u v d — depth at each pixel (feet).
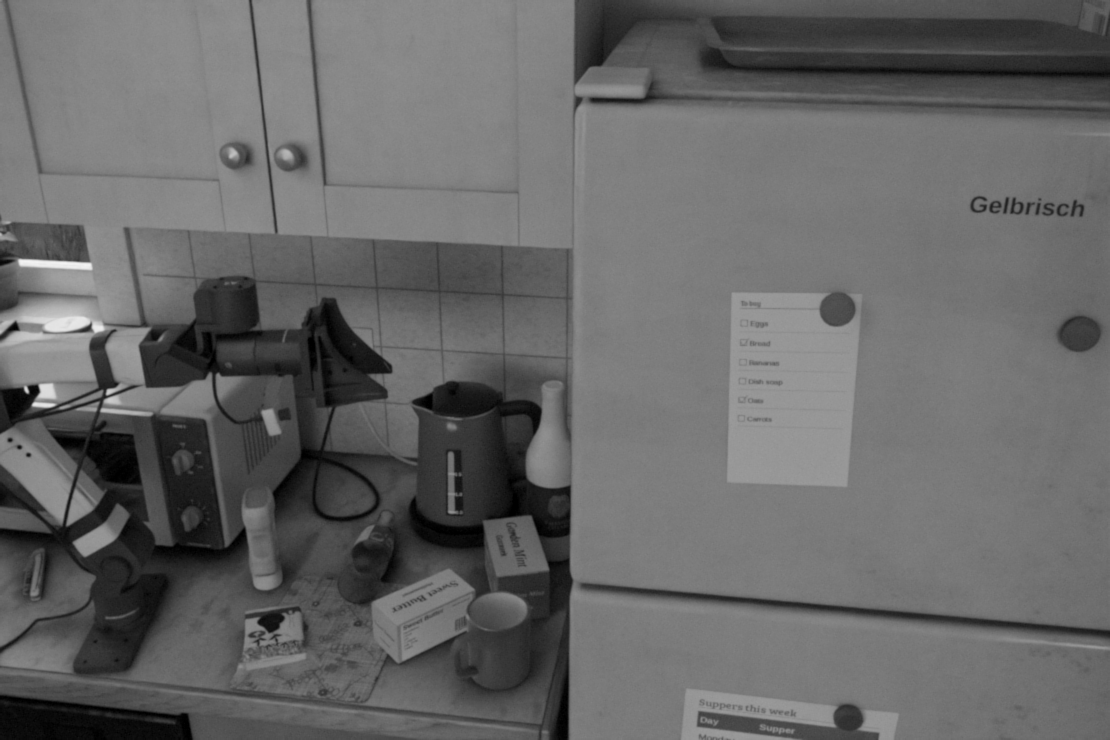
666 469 3.171
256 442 5.298
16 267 6.109
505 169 4.241
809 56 3.261
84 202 4.548
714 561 3.280
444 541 5.209
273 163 4.347
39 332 5.983
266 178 4.379
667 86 2.970
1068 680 3.270
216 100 4.272
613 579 3.363
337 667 4.387
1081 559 3.092
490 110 4.152
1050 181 2.668
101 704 4.442
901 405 2.976
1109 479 2.976
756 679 3.443
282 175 4.363
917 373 2.930
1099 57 3.197
